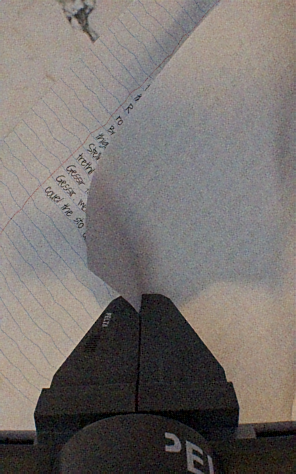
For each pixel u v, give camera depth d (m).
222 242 0.216
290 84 0.204
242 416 0.217
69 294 0.228
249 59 0.194
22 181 0.236
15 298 0.229
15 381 0.230
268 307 0.214
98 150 0.236
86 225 0.179
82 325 0.229
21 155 0.238
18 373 0.229
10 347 0.227
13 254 0.232
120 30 0.243
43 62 0.247
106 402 0.135
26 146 0.238
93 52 0.242
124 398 0.136
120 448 0.106
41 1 0.244
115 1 0.243
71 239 0.228
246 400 0.217
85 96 0.240
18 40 0.246
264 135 0.202
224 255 0.217
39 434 0.133
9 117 0.250
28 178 0.235
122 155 0.203
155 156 0.209
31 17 0.245
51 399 0.137
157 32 0.243
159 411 0.131
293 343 0.221
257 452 0.123
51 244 0.228
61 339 0.229
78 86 0.241
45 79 0.248
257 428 0.138
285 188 0.209
